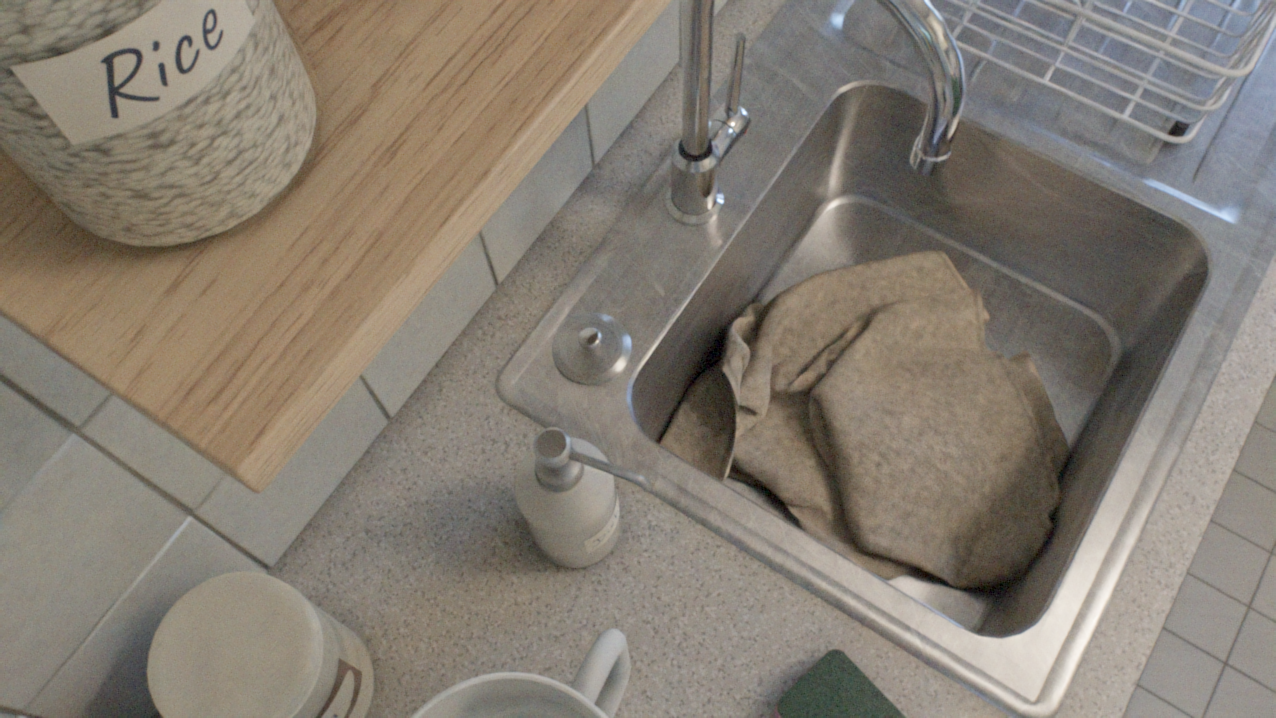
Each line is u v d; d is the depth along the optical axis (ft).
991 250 3.712
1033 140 3.282
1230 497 5.803
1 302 1.107
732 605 2.706
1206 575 5.625
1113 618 2.662
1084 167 3.233
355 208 1.143
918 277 3.678
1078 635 2.634
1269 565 5.637
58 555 2.009
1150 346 3.252
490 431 2.933
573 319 3.045
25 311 1.101
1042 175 3.321
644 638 2.678
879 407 3.341
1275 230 3.112
